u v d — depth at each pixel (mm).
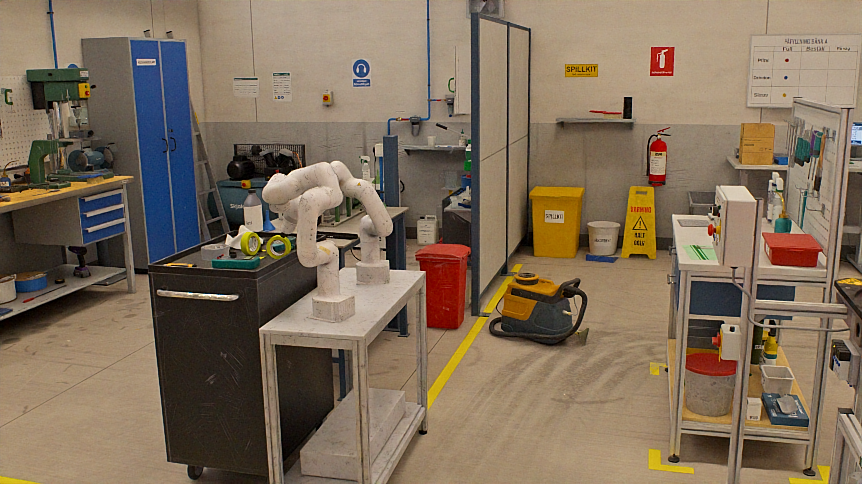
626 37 6895
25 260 5839
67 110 6198
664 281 6169
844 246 6780
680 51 6800
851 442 2190
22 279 5361
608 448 3487
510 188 6472
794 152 3661
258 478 3271
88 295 6002
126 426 3762
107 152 6356
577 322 4570
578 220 7009
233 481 3248
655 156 6889
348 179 3168
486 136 5421
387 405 3373
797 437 3186
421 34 7375
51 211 5469
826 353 3085
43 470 3339
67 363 4590
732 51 6687
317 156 7922
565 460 3388
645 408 3888
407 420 3457
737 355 2698
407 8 7356
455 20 7262
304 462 2984
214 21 7905
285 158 7658
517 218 6897
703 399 3323
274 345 2797
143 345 4886
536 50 7126
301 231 2707
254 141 8072
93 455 3474
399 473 3301
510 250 6612
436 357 4626
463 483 3213
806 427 3212
